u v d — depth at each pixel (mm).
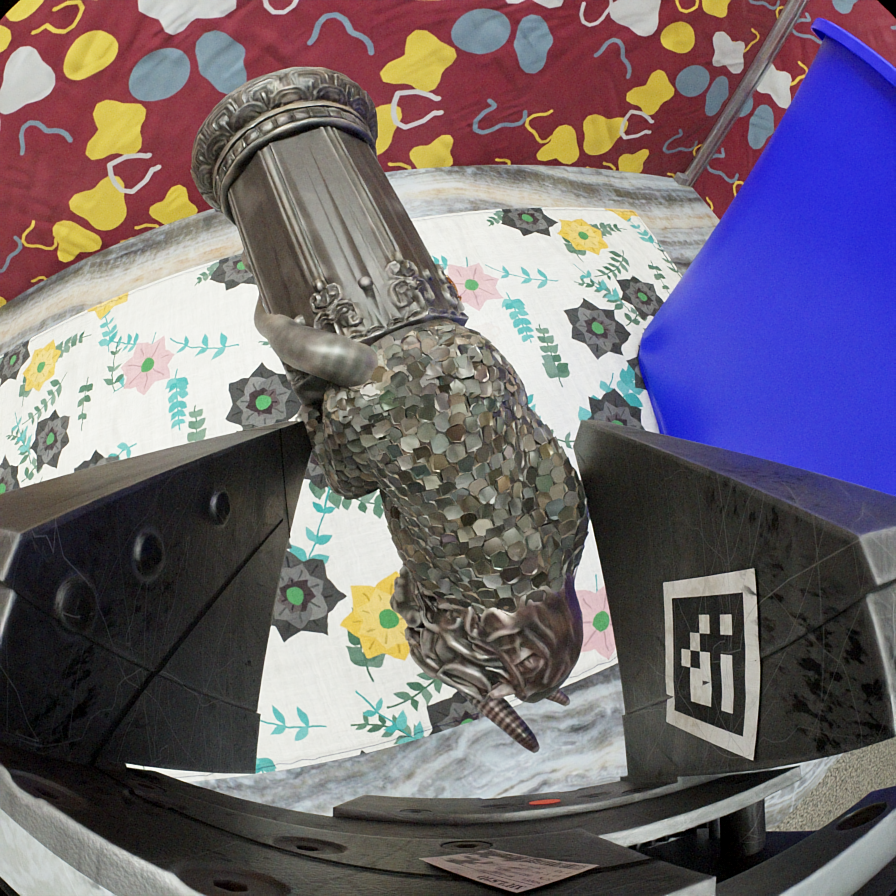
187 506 56
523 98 394
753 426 251
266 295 101
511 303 411
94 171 275
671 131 467
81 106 194
